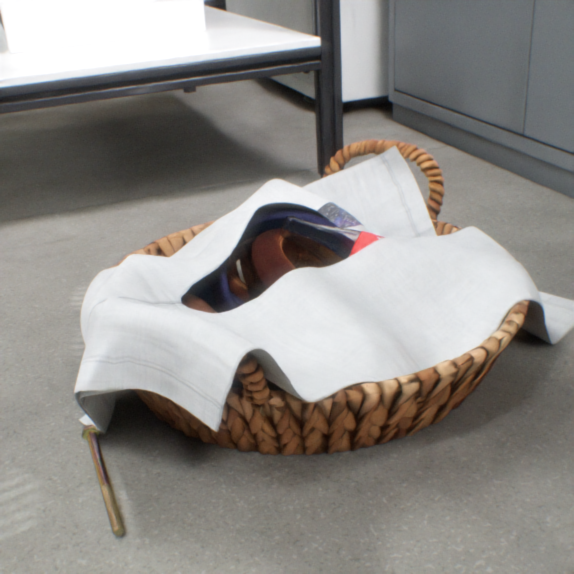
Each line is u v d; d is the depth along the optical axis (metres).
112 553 0.566
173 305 0.672
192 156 1.489
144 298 0.658
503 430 0.660
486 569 0.526
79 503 0.617
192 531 0.580
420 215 0.875
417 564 0.534
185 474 0.640
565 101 1.095
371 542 0.556
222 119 1.740
